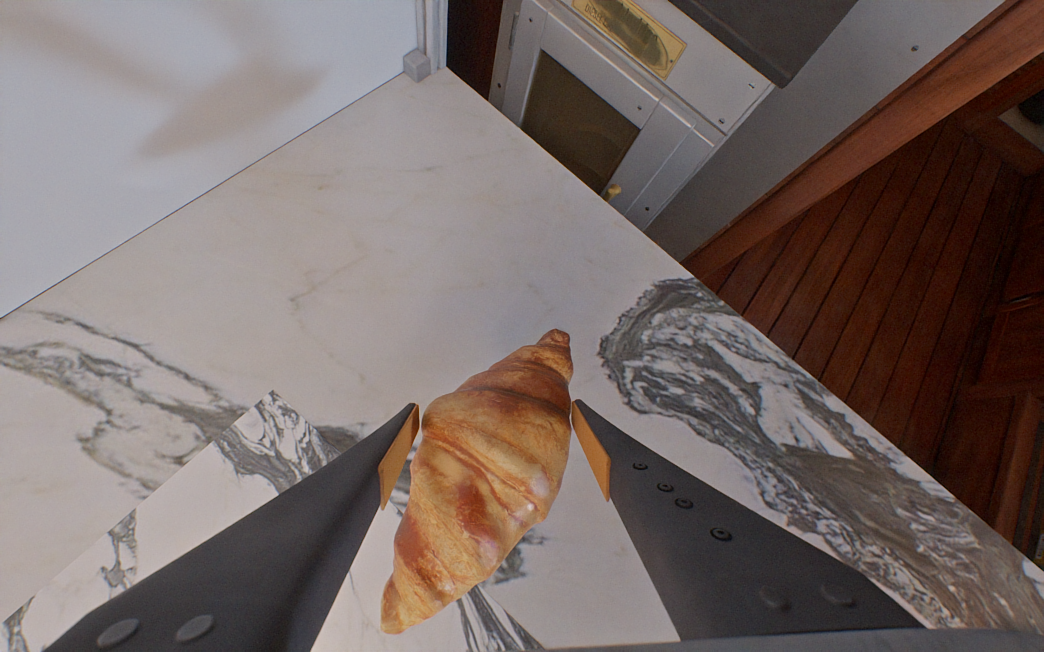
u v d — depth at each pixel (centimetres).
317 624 7.6
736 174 65.1
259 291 30.3
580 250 37.0
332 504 9.6
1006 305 148.8
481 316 33.1
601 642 27.4
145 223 29.7
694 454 33.0
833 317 142.1
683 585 7.5
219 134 29.4
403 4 34.0
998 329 144.5
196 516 25.2
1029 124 189.3
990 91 179.5
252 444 27.0
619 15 35.1
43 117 21.3
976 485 117.0
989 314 154.5
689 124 37.0
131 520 24.5
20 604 22.4
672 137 38.8
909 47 43.2
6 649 21.7
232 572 7.4
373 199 34.5
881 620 6.3
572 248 36.9
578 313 34.9
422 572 14.0
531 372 17.7
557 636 27.0
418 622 14.1
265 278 30.7
